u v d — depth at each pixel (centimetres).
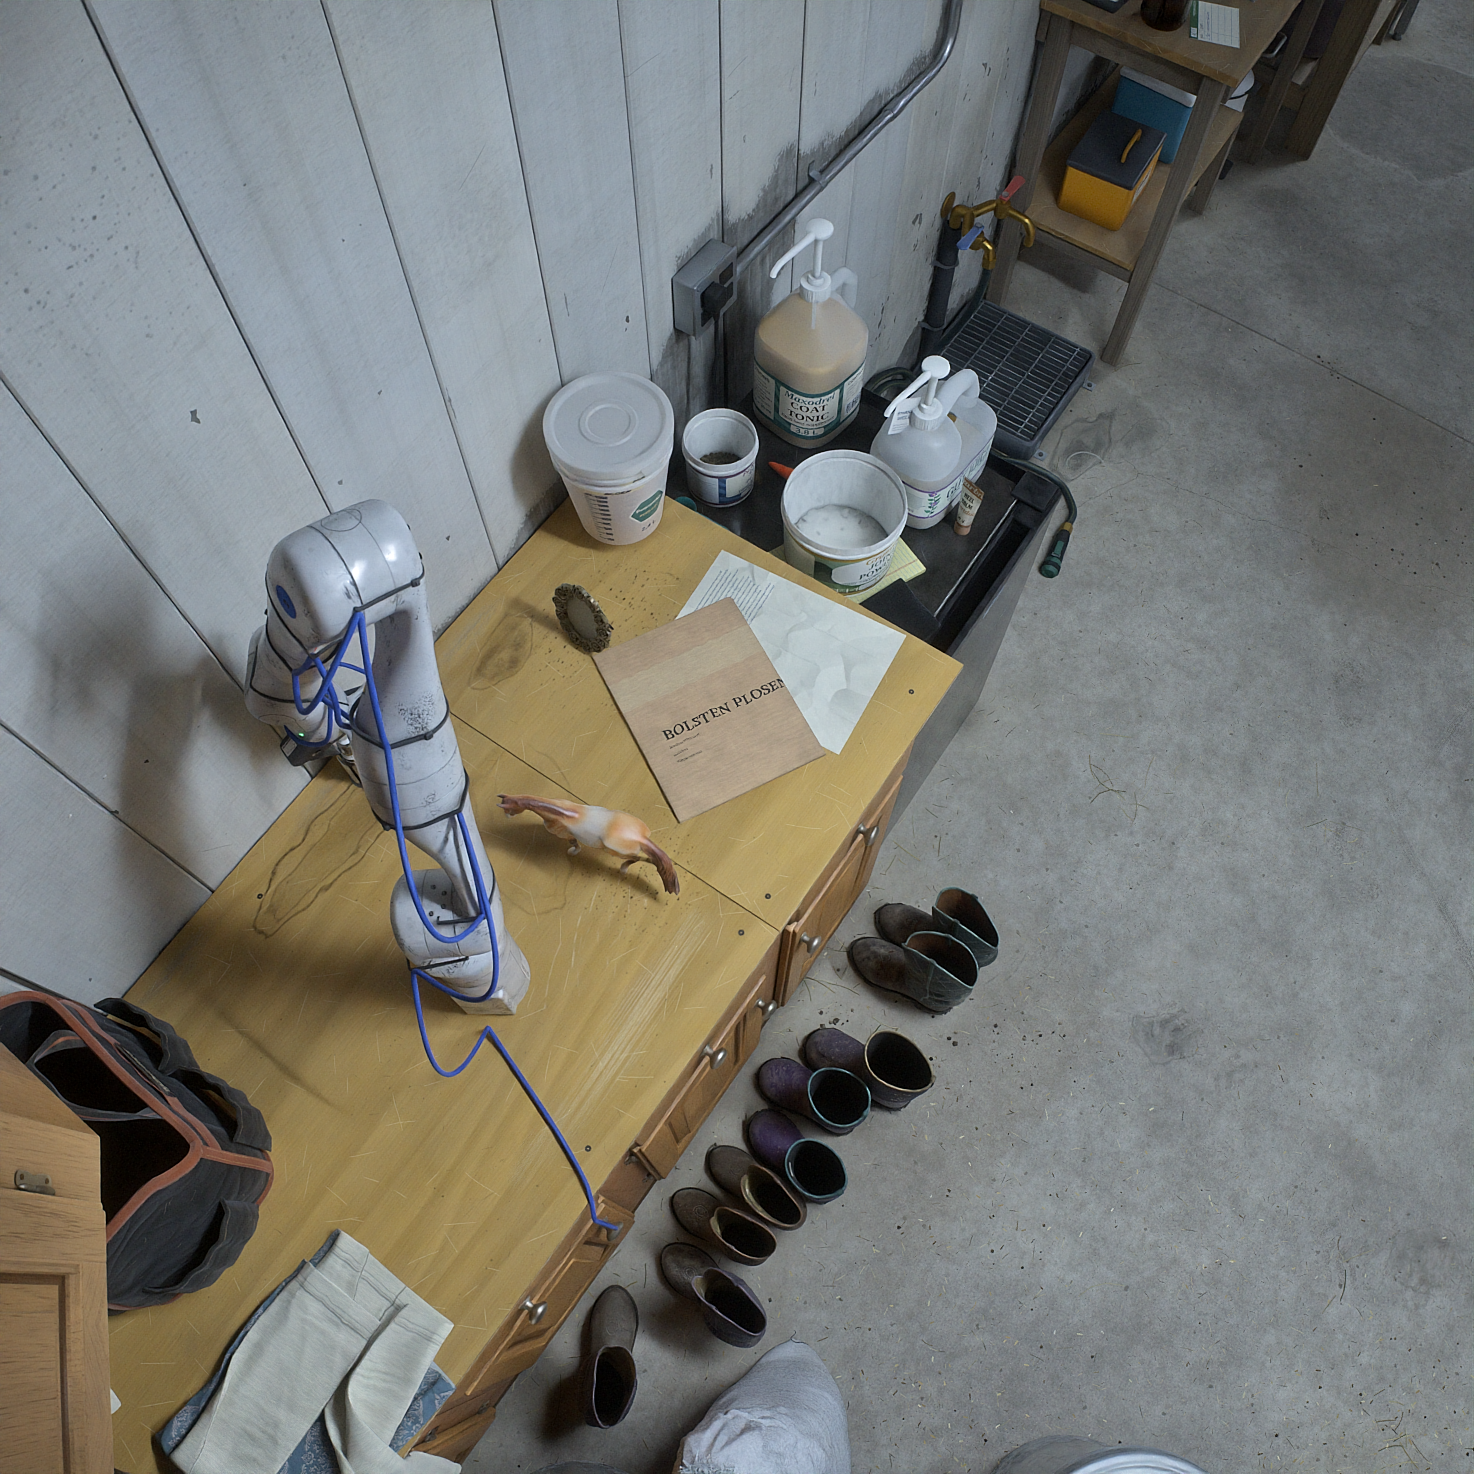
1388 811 248.2
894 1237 213.2
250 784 146.8
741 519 186.4
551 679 164.4
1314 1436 195.4
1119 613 270.6
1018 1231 213.1
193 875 146.5
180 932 149.0
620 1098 139.7
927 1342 205.0
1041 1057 227.2
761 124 166.6
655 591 170.4
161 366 100.3
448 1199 134.7
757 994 169.9
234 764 141.6
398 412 132.8
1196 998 231.5
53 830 119.2
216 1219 124.9
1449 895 239.5
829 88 177.8
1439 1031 227.0
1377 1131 218.9
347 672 152.7
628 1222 191.6
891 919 234.7
